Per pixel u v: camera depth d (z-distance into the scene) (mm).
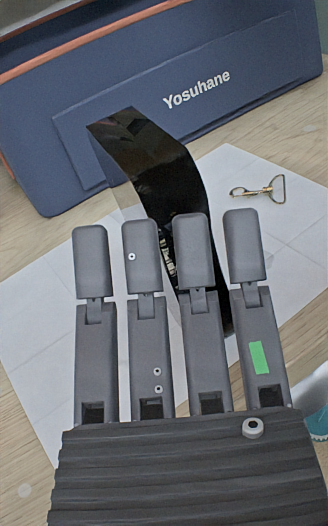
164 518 102
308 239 334
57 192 437
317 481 106
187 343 160
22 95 371
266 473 112
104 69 396
